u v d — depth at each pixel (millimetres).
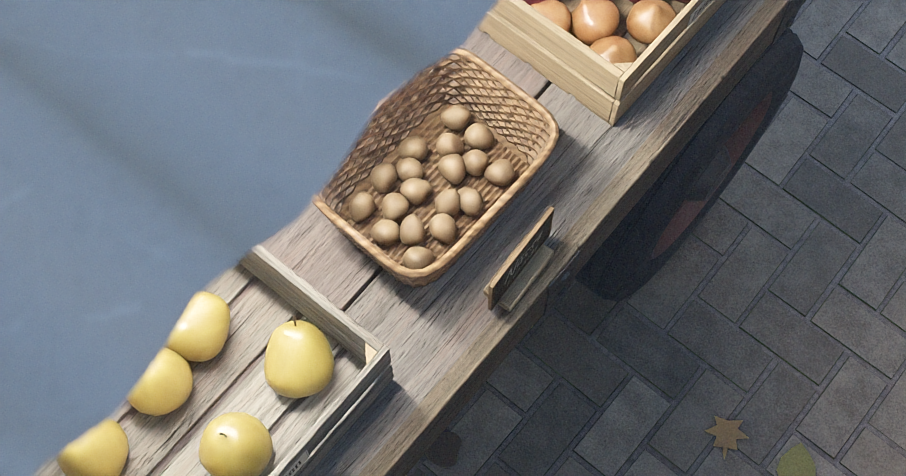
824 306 2562
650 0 1590
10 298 363
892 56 2780
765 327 2546
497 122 1559
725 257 2609
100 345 355
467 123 1558
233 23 383
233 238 358
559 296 1580
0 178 368
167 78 389
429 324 1484
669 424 2475
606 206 1539
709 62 1611
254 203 371
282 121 378
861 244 2616
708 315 2559
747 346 2533
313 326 1409
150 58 391
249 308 1486
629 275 2219
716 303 2569
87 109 379
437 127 1571
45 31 400
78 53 397
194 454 1421
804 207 2649
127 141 374
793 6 1685
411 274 1401
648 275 2413
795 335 2539
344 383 1450
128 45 394
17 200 366
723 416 2480
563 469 2445
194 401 1444
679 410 2485
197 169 375
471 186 1542
